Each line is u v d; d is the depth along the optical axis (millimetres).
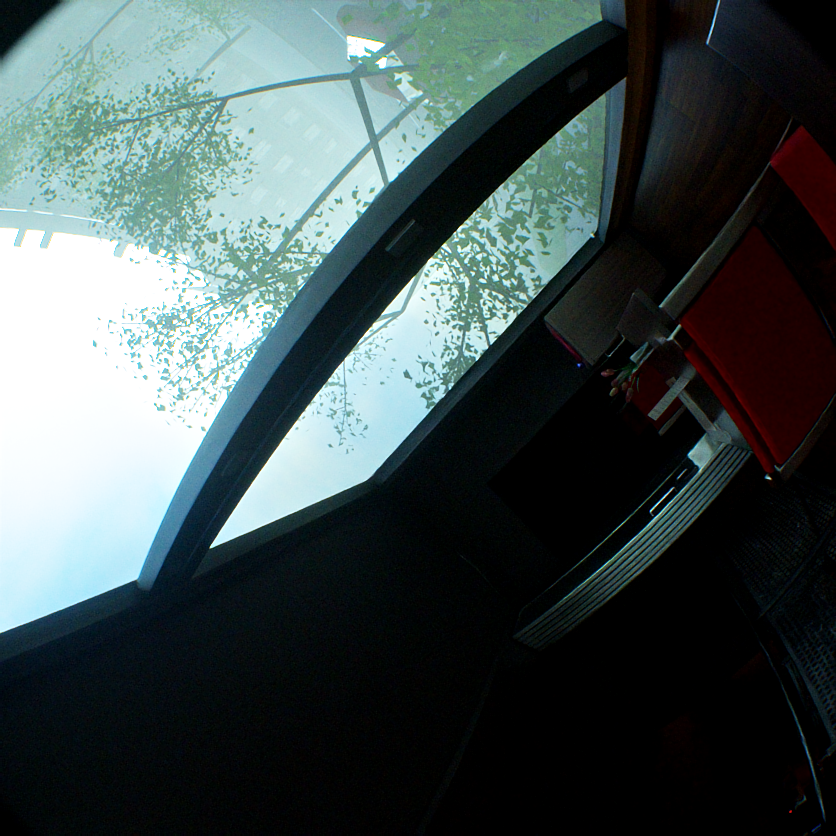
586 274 2329
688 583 2967
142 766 765
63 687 753
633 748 2636
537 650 3099
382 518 3278
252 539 1966
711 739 4187
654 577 3127
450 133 738
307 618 2003
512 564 3544
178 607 1488
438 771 1633
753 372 528
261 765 1140
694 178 1169
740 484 2791
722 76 471
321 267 865
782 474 538
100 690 890
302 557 2337
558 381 3277
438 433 3178
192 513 1104
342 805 1174
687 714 4072
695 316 554
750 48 81
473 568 3662
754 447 648
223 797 891
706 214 1329
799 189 335
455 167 768
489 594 3491
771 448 543
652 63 679
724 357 548
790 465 527
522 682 2612
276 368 926
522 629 2940
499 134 749
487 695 2278
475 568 3656
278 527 2173
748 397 543
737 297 509
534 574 3487
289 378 1000
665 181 1401
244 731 1233
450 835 1192
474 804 1444
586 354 2382
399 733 1735
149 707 1010
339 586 2367
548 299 2744
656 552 2706
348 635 2102
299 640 1850
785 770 2533
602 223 2258
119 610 1125
